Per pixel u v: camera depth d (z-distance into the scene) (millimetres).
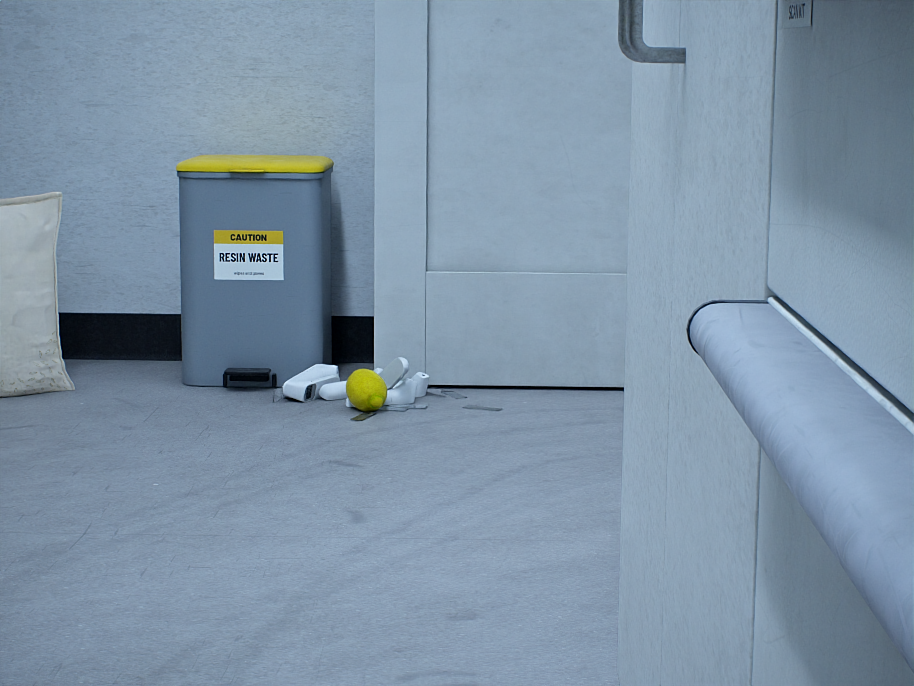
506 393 3550
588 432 3190
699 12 1087
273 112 3800
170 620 2116
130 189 3835
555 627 2102
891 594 394
